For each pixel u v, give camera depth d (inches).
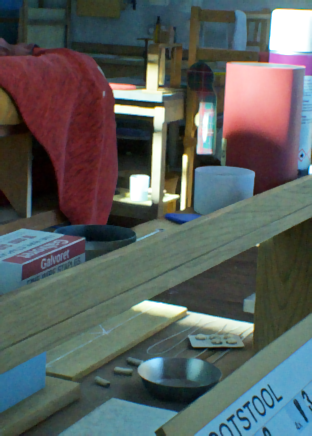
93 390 58.34
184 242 38.67
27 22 366.09
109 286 33.81
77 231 39.19
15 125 145.43
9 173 151.09
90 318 32.94
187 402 56.92
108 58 357.58
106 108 163.56
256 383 36.69
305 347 41.05
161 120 237.16
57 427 53.22
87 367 60.53
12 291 29.40
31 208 158.23
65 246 33.82
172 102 239.86
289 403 37.70
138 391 58.48
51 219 156.98
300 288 57.25
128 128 362.80
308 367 40.34
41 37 377.88
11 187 151.31
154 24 376.07
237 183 47.44
